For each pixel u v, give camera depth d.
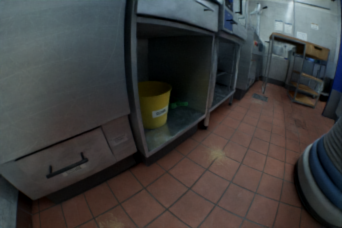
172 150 0.679
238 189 0.422
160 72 0.950
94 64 0.232
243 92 1.511
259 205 0.314
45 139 0.141
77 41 0.179
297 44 1.367
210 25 0.511
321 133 0.674
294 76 1.831
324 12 1.147
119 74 0.297
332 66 1.146
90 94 0.241
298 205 0.233
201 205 0.360
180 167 0.564
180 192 0.423
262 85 2.037
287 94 1.722
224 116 1.071
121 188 0.388
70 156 0.210
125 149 0.419
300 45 1.277
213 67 0.717
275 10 2.055
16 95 0.075
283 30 2.120
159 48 0.886
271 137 0.764
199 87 0.744
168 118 0.704
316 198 0.173
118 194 0.353
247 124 0.949
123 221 0.240
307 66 1.576
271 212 0.261
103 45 0.236
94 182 0.344
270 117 1.043
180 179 0.493
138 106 0.361
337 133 0.243
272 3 2.025
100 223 0.193
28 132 0.100
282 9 1.919
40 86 0.127
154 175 0.499
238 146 0.713
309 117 0.982
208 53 0.642
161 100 0.545
